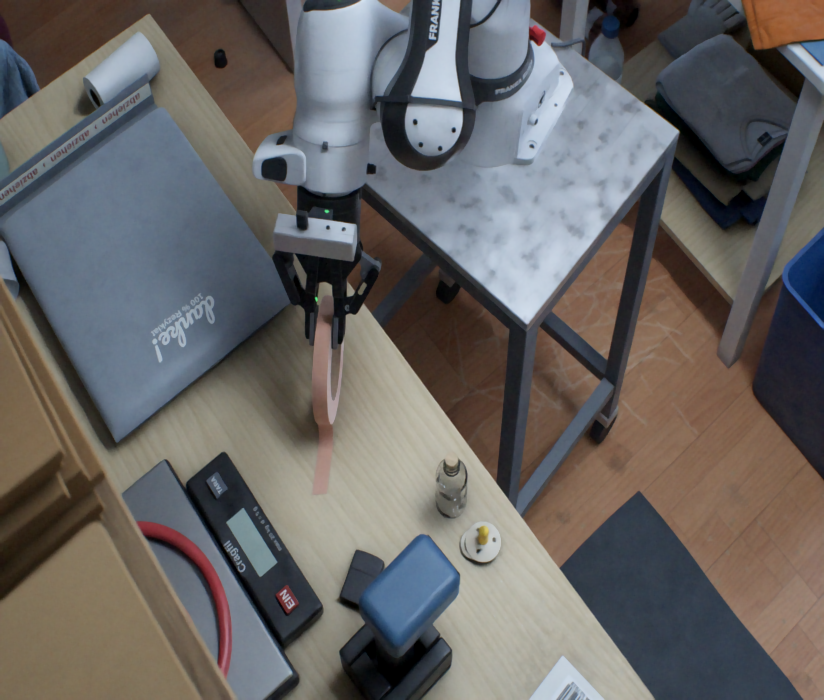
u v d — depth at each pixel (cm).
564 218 159.9
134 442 142.8
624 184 162.1
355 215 126.0
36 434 42.3
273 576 131.9
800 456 232.6
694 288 251.0
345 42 115.3
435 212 161.0
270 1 271.0
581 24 232.1
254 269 148.3
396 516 137.5
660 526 227.0
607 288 251.7
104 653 35.4
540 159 164.4
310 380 145.8
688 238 238.5
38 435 42.2
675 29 260.6
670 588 221.0
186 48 286.8
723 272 234.6
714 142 230.2
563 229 159.1
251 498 136.2
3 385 43.2
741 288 223.6
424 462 140.4
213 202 153.2
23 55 288.7
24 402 42.9
